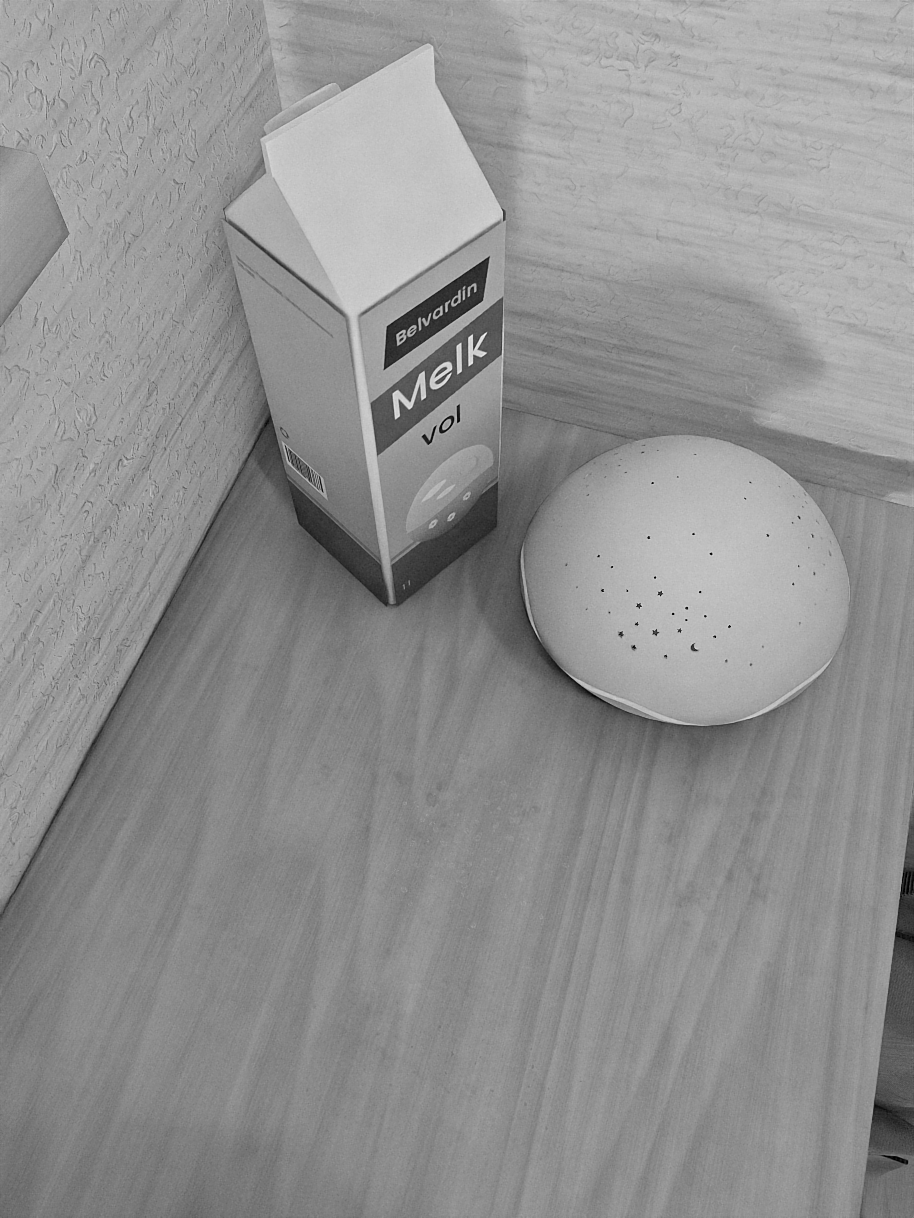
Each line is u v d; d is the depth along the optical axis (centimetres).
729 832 45.2
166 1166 39.2
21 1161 39.3
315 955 42.9
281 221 34.2
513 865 44.6
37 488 38.8
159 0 38.0
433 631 50.2
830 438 55.8
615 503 42.0
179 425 48.1
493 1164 39.1
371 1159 39.2
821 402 53.9
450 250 35.9
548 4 41.2
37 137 33.7
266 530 53.2
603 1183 38.7
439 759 47.0
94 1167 39.2
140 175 39.8
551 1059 40.8
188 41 40.4
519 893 44.0
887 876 44.2
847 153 42.4
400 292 35.2
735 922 43.3
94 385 40.6
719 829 45.3
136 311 42.0
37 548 39.8
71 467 40.6
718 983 42.1
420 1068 40.7
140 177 39.8
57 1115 40.1
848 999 41.8
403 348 37.4
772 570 40.5
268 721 48.0
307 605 51.0
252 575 51.9
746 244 47.5
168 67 39.6
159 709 48.4
